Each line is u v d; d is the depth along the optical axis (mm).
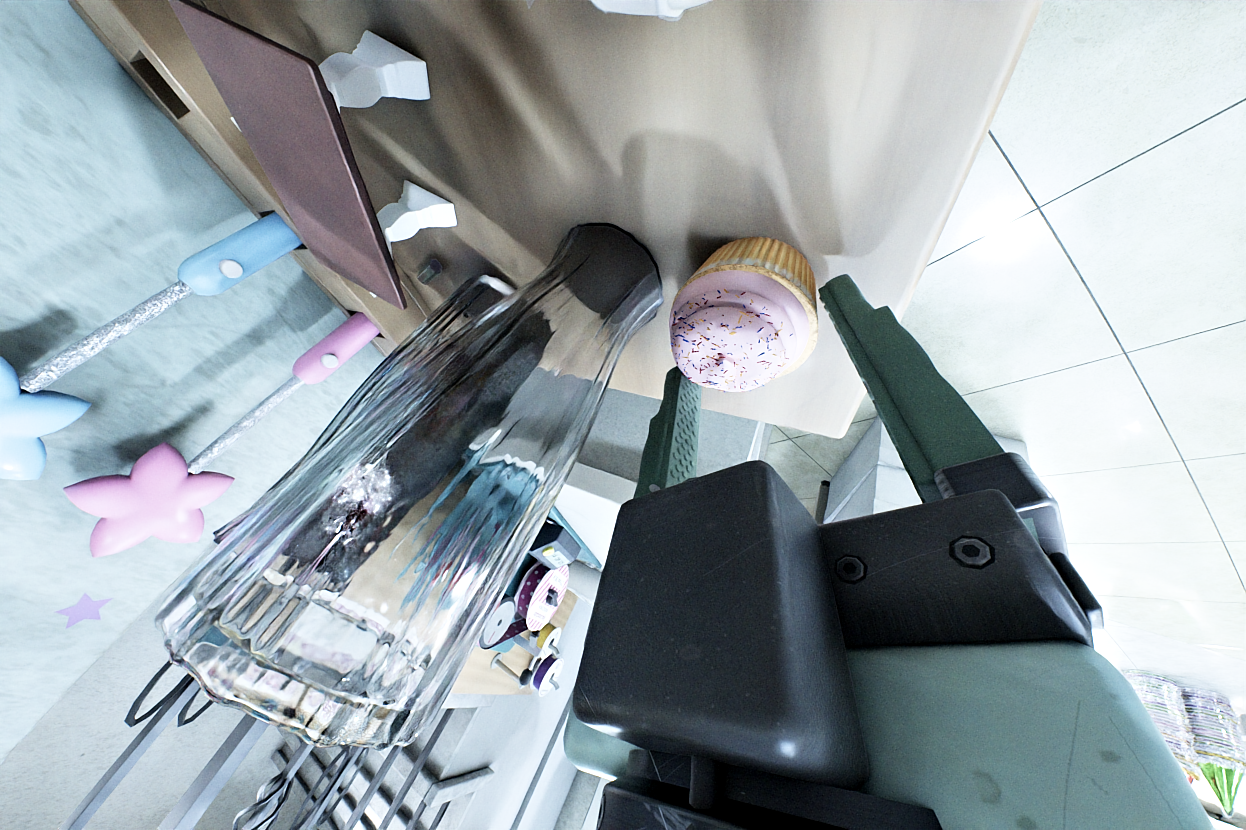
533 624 518
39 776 751
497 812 924
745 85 113
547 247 203
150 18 153
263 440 275
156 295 191
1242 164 490
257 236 218
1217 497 871
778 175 128
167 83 184
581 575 696
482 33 134
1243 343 637
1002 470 56
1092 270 678
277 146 138
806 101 109
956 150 102
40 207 166
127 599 224
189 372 231
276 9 161
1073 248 669
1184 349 693
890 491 1016
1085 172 587
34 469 165
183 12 106
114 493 189
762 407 225
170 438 229
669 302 195
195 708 1015
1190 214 558
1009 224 690
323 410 309
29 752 733
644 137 138
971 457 61
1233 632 1170
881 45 93
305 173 144
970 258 763
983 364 919
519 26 127
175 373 225
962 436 64
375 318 279
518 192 183
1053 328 784
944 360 959
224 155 197
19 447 158
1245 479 805
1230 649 1237
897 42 91
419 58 151
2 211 156
